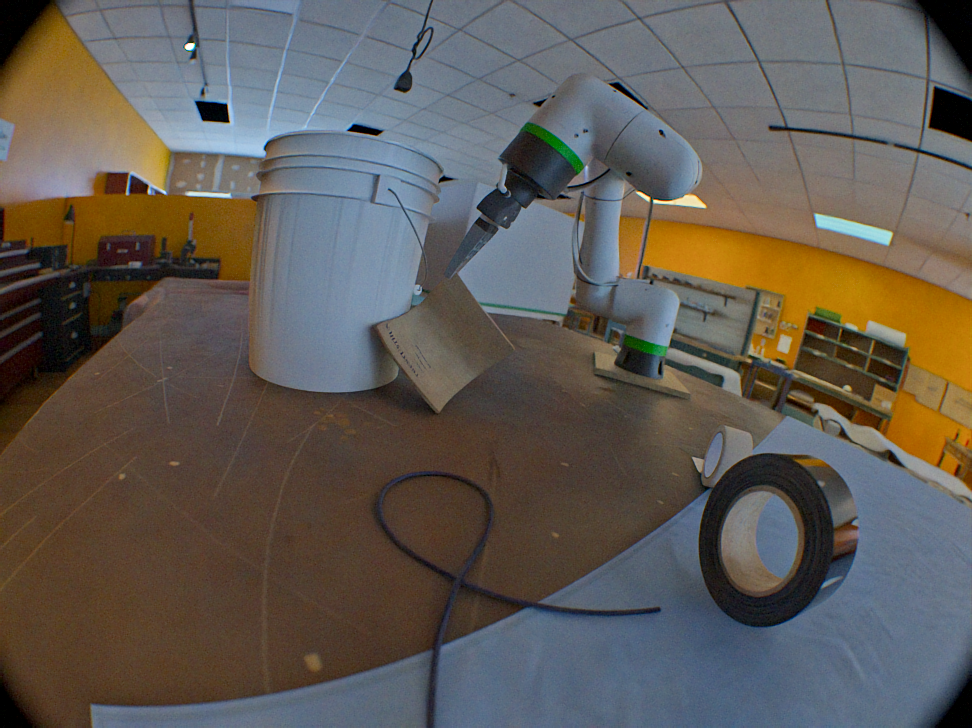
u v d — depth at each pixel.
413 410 0.502
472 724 0.127
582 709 0.140
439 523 0.289
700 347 3.594
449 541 0.270
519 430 0.506
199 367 0.467
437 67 2.660
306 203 0.401
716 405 0.886
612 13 1.475
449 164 6.313
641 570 0.261
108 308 2.495
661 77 2.048
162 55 1.698
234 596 0.164
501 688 0.151
